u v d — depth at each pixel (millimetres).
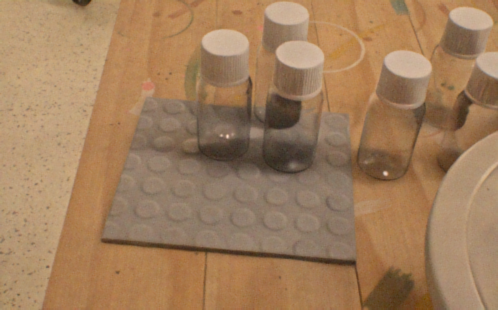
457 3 603
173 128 448
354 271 371
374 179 427
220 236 380
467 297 227
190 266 368
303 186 413
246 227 386
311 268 371
